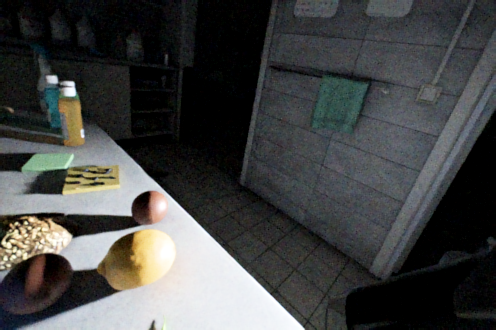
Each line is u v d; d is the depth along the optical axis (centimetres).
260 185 197.8
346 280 134.4
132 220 42.3
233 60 445.2
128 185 52.0
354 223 145.9
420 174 116.5
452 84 103.5
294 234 163.4
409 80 114.0
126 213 43.7
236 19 479.6
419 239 184.7
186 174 213.7
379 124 126.6
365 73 127.1
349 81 124.9
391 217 130.4
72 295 28.7
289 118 166.1
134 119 252.3
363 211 140.7
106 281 31.1
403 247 128.8
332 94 132.5
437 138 110.4
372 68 124.3
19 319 25.5
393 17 114.2
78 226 37.9
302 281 128.3
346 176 144.3
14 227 31.6
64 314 26.7
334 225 155.8
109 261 28.0
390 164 126.2
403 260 141.2
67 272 27.1
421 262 160.1
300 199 171.4
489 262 11.4
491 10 92.0
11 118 74.0
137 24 257.1
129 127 235.9
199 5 387.8
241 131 369.6
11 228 31.4
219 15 447.2
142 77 281.7
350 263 147.3
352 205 144.8
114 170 55.2
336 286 129.3
